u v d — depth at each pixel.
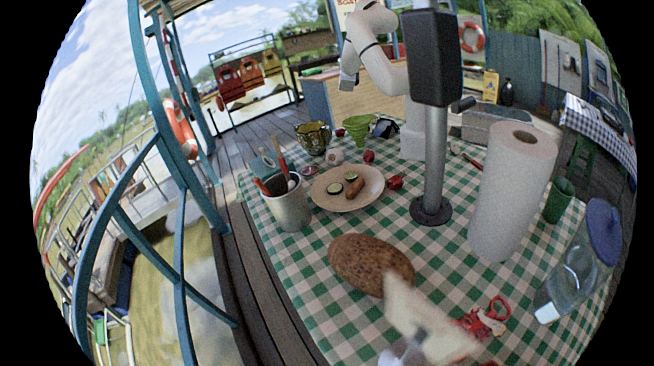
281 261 0.444
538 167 0.196
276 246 0.482
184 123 1.673
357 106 1.963
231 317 0.919
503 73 2.638
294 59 21.404
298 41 3.906
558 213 0.293
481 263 0.329
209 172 2.249
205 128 3.217
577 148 0.999
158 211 2.151
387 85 0.499
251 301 1.111
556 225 0.310
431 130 0.350
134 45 0.734
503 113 1.670
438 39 0.237
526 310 0.215
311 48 4.172
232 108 3.633
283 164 0.448
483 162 0.564
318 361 0.781
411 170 0.610
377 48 0.471
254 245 1.488
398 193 0.545
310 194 0.578
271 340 0.897
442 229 0.422
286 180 0.525
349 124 0.772
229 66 3.484
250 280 1.239
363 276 0.304
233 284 1.245
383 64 0.477
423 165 0.617
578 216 0.286
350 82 0.830
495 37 2.382
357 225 0.488
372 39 0.468
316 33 4.059
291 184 0.436
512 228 0.264
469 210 0.441
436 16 0.217
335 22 1.501
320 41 4.191
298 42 3.973
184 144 1.375
